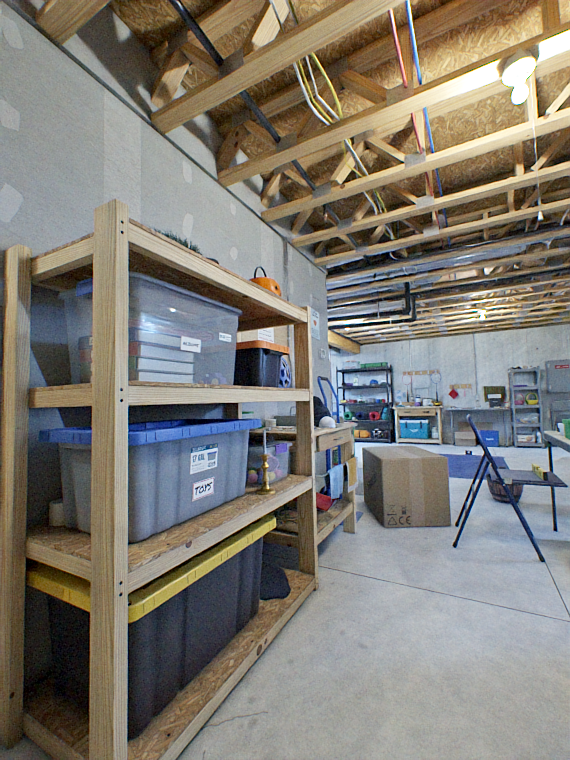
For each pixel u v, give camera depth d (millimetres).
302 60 1707
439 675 1191
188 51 1523
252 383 1584
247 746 962
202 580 1126
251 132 2028
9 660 982
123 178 1499
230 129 2078
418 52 1682
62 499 1178
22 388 1044
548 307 5274
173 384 970
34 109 1195
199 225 1923
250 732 1002
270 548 2258
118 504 800
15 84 1147
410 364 7682
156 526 1020
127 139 1528
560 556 2043
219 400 1148
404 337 7622
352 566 1986
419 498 2570
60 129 1271
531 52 1344
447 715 1040
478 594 1672
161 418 1619
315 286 3390
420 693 1120
